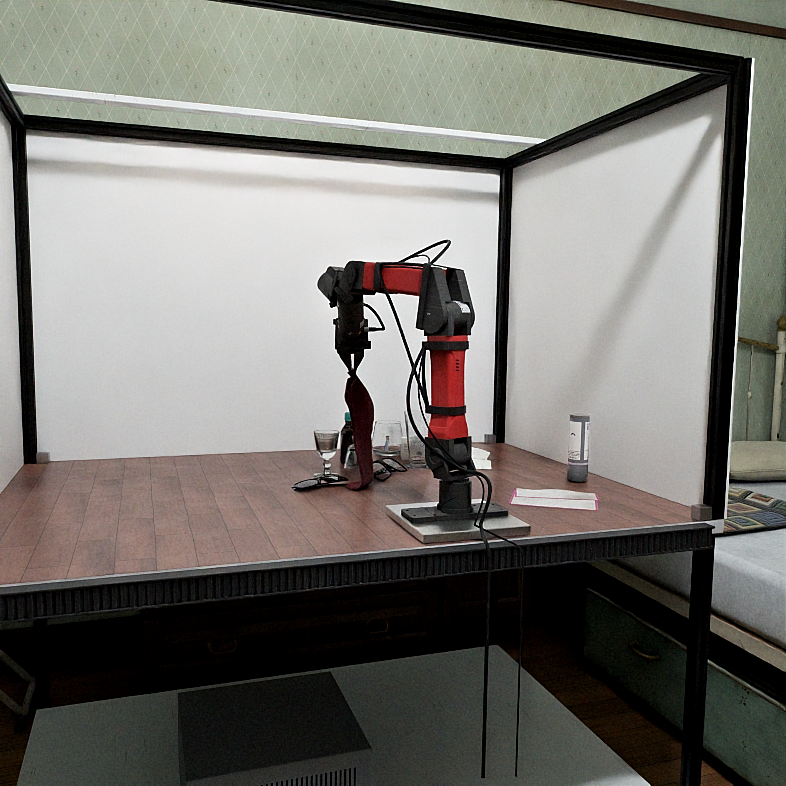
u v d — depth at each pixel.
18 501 1.546
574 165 1.966
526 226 2.215
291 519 1.436
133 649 2.799
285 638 2.460
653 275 1.673
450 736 1.888
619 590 3.486
